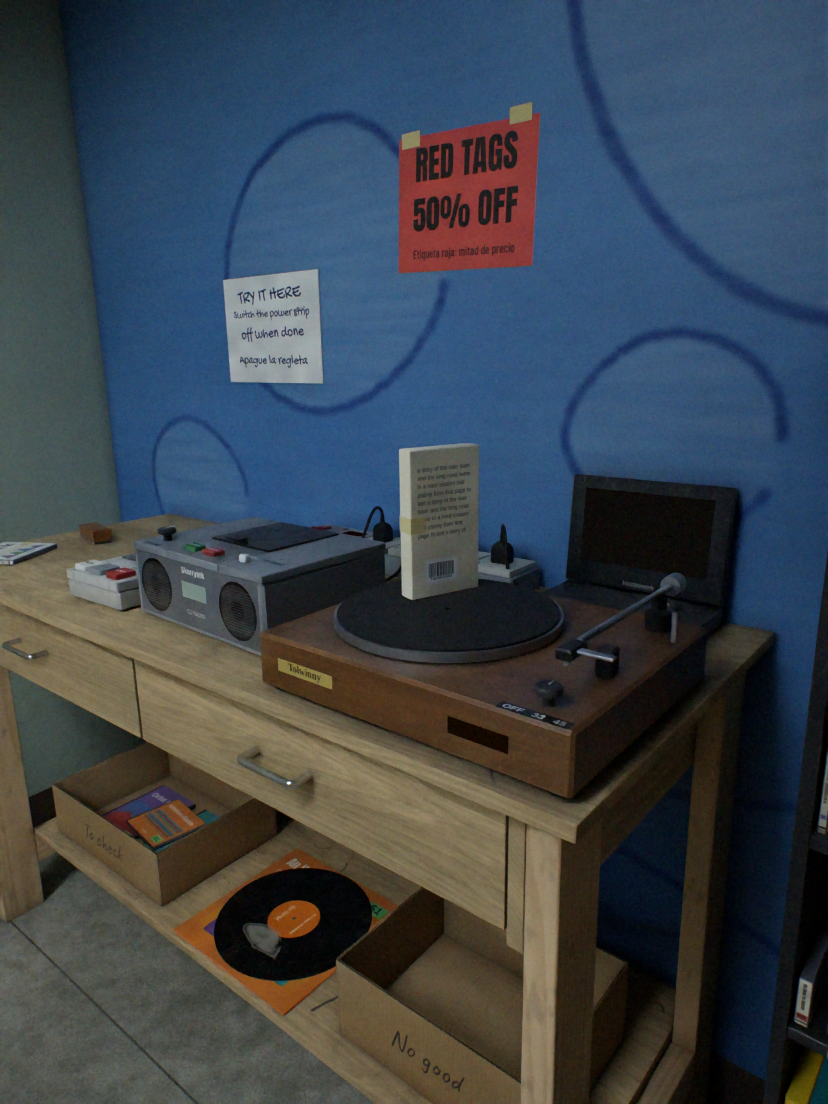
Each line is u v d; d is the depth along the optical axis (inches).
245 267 65.13
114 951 66.61
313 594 41.95
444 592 39.35
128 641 43.68
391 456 59.06
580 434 48.63
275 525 50.09
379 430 59.30
